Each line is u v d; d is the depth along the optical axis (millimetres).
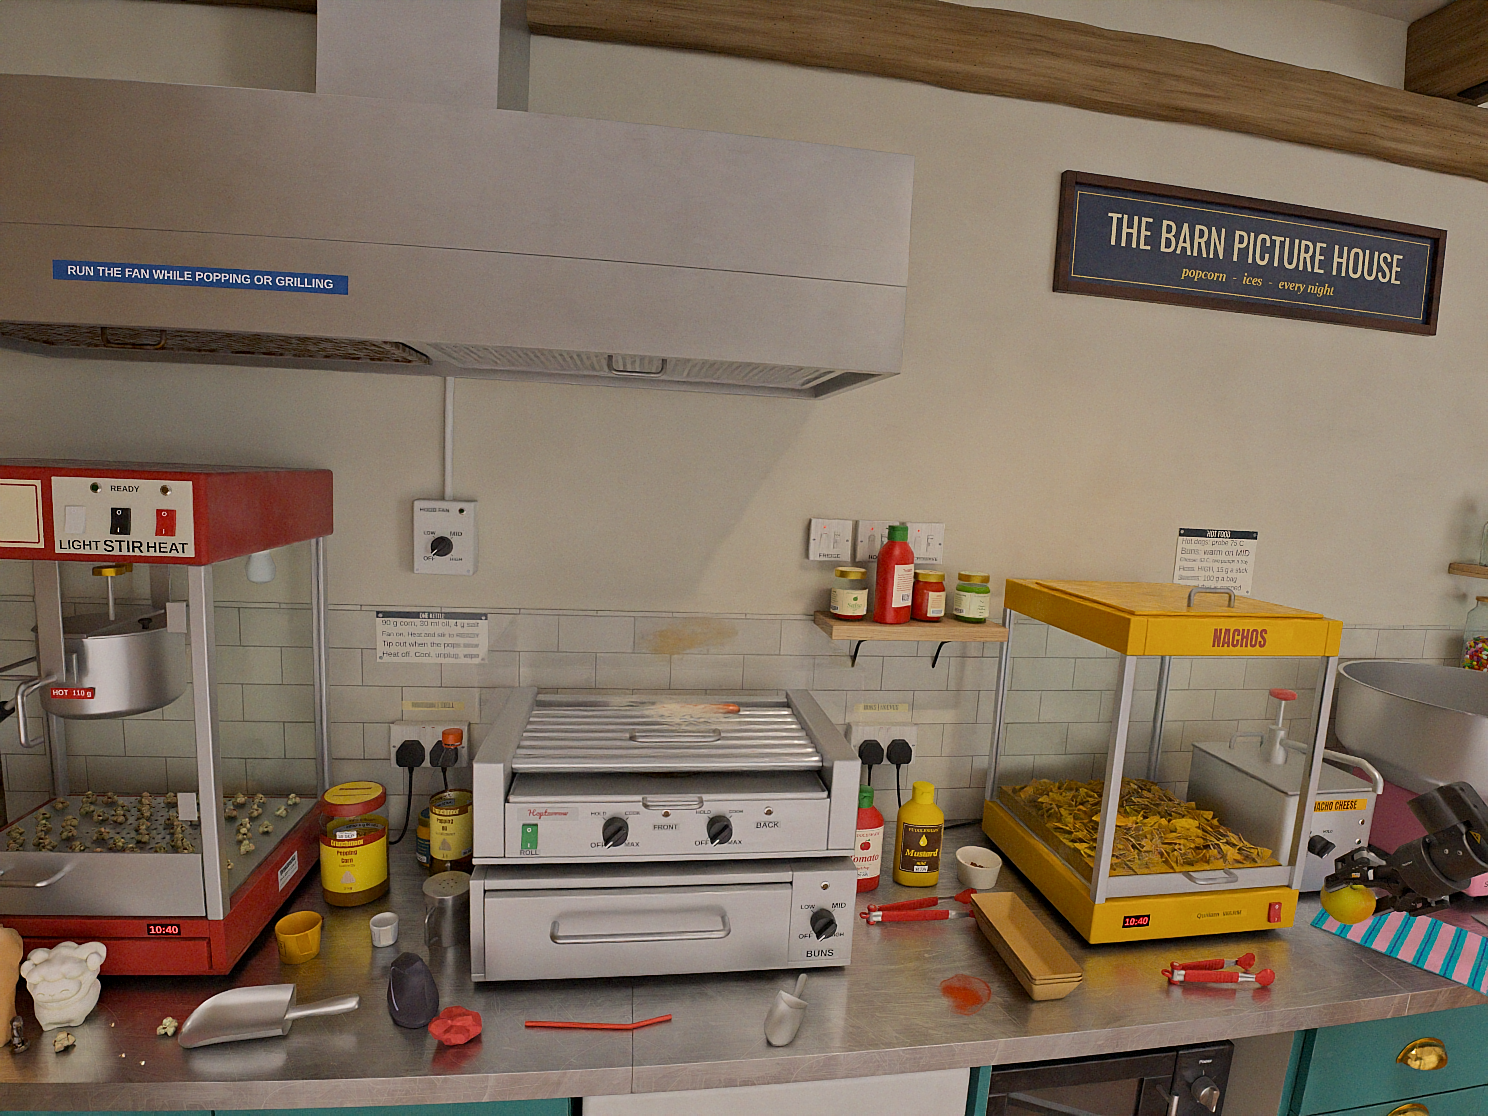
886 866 1438
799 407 1495
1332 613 1739
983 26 1388
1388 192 1626
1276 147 1573
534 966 1030
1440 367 1702
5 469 881
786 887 1076
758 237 996
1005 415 1559
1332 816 1352
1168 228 1550
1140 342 1582
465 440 1411
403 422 1391
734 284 999
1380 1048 1133
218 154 889
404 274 938
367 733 1444
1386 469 1713
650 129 959
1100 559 1631
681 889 1057
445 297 949
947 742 1624
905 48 1373
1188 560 1661
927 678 1598
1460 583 1787
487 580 1449
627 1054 938
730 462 1489
